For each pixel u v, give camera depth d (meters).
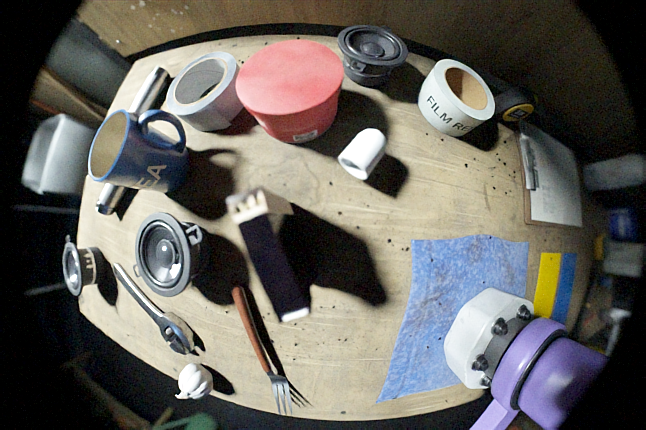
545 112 1.279
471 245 0.183
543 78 0.150
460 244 0.182
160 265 0.133
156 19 0.139
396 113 0.200
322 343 0.166
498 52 0.156
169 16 0.143
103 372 0.718
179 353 0.142
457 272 0.179
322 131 0.185
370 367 0.163
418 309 0.172
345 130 0.195
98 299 0.151
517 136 0.205
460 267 0.180
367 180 0.189
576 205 0.197
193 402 0.804
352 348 0.166
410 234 0.184
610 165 0.140
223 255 0.174
